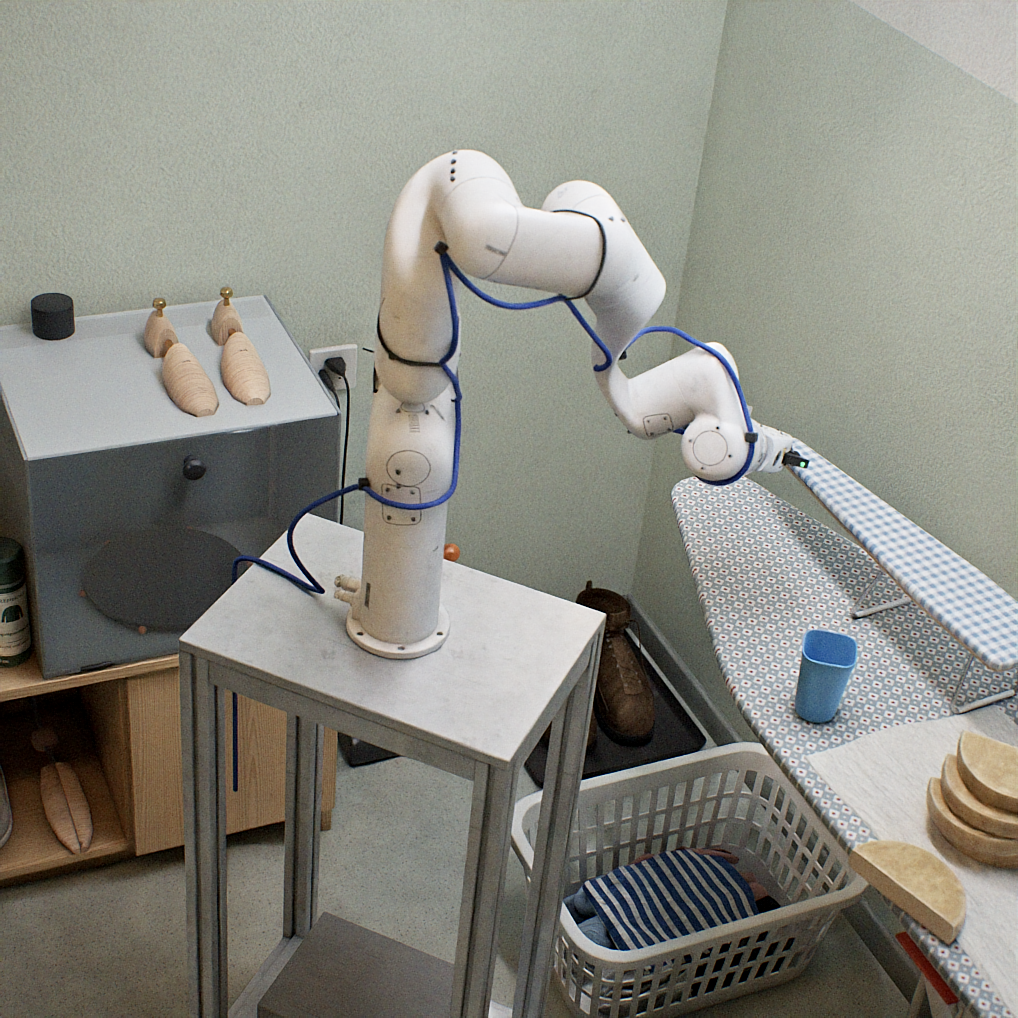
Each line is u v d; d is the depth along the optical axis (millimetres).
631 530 3499
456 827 3089
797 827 3095
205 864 2220
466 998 2151
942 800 1875
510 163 2889
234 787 2396
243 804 2905
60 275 2673
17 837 2861
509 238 1681
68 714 3116
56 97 2511
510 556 3403
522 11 2738
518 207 1681
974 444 2469
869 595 2264
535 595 2150
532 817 2814
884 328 2624
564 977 2819
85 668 2588
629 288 1815
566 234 1695
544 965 2457
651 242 3104
